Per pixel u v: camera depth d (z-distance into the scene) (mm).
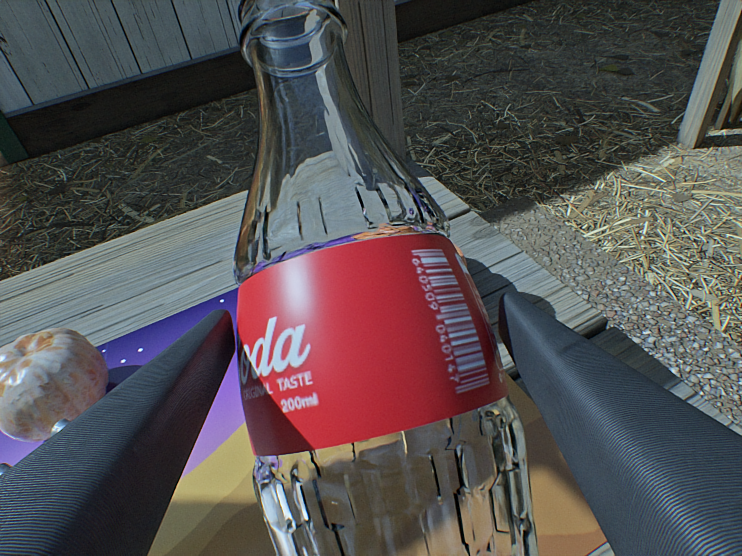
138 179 1797
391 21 417
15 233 1638
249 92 2234
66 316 406
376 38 420
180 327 382
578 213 1393
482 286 378
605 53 2108
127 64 1983
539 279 377
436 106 1940
